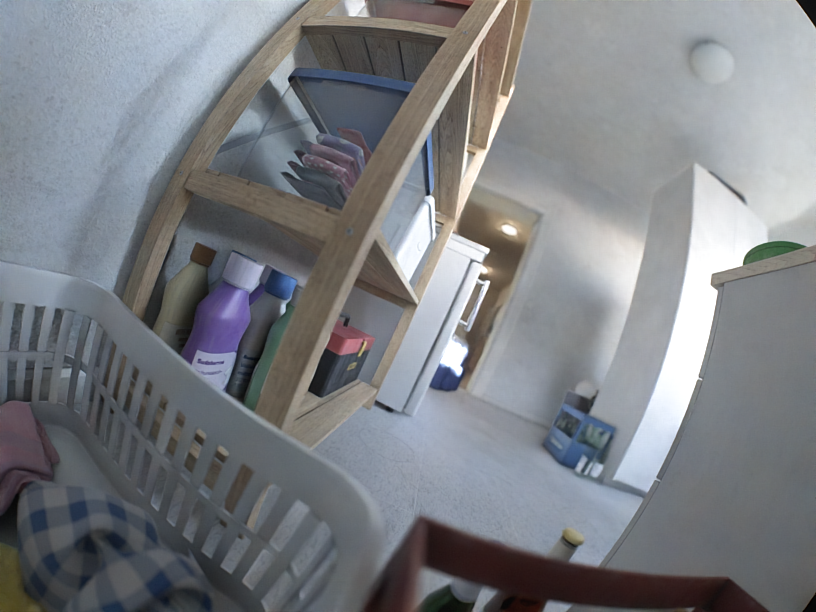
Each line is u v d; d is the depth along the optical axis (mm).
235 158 519
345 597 111
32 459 146
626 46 1130
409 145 328
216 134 391
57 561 75
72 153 210
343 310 1303
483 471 992
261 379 513
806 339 143
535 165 2847
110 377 281
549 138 2510
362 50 467
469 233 6287
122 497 244
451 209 1110
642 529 305
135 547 146
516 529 635
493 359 2734
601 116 1867
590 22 1124
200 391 267
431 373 1226
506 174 2883
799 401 133
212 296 424
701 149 1417
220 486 244
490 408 2502
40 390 243
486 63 726
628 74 1328
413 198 661
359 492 223
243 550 298
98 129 231
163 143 349
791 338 170
